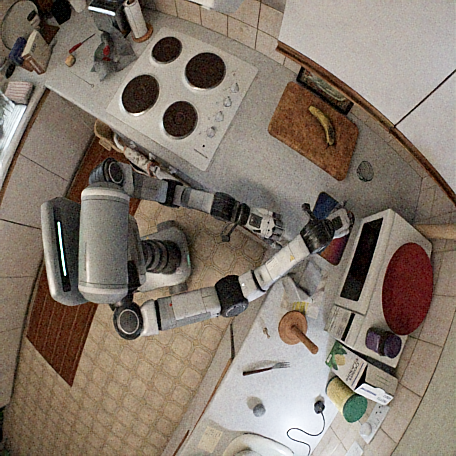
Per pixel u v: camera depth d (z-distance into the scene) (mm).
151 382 1838
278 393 978
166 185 1035
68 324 1879
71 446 1729
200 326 1892
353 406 746
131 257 806
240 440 922
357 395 757
